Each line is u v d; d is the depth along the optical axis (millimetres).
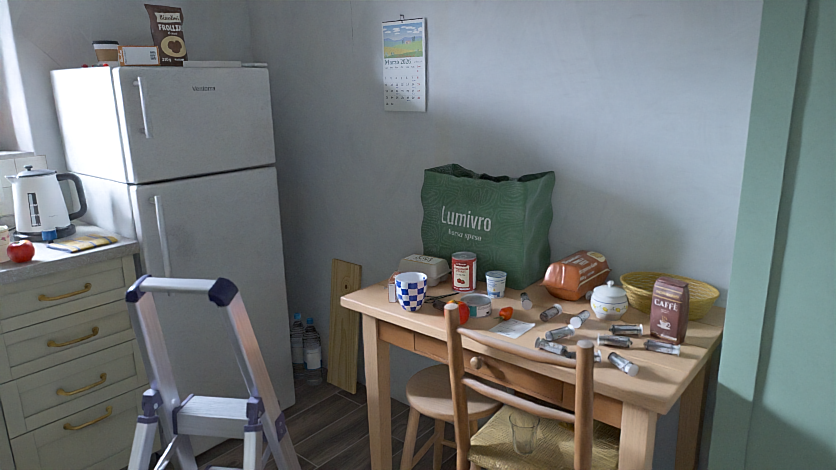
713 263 1632
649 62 1633
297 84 2624
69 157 2179
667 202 1677
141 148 1862
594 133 1775
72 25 2201
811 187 1096
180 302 2043
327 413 2524
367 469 2157
